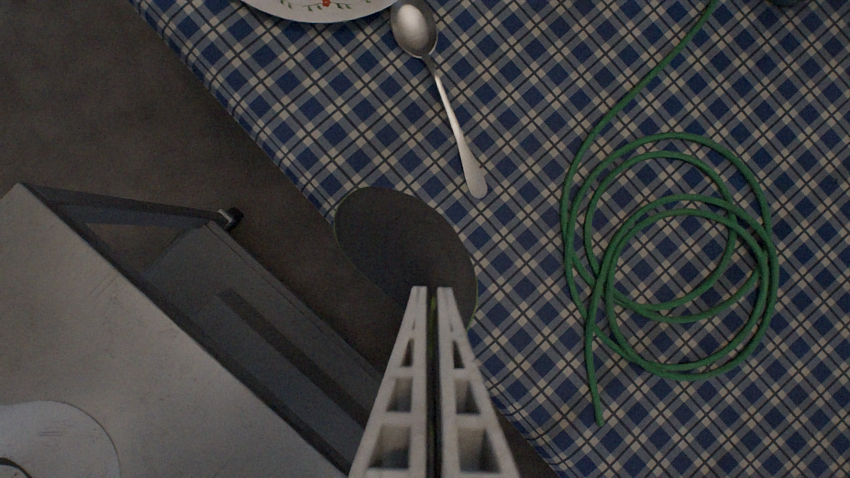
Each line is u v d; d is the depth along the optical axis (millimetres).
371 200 316
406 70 468
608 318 465
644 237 477
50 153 1191
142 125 1201
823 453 483
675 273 478
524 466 1236
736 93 483
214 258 990
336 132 460
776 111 484
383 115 466
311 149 457
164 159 1203
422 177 466
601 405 470
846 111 487
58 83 1193
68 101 1194
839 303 485
